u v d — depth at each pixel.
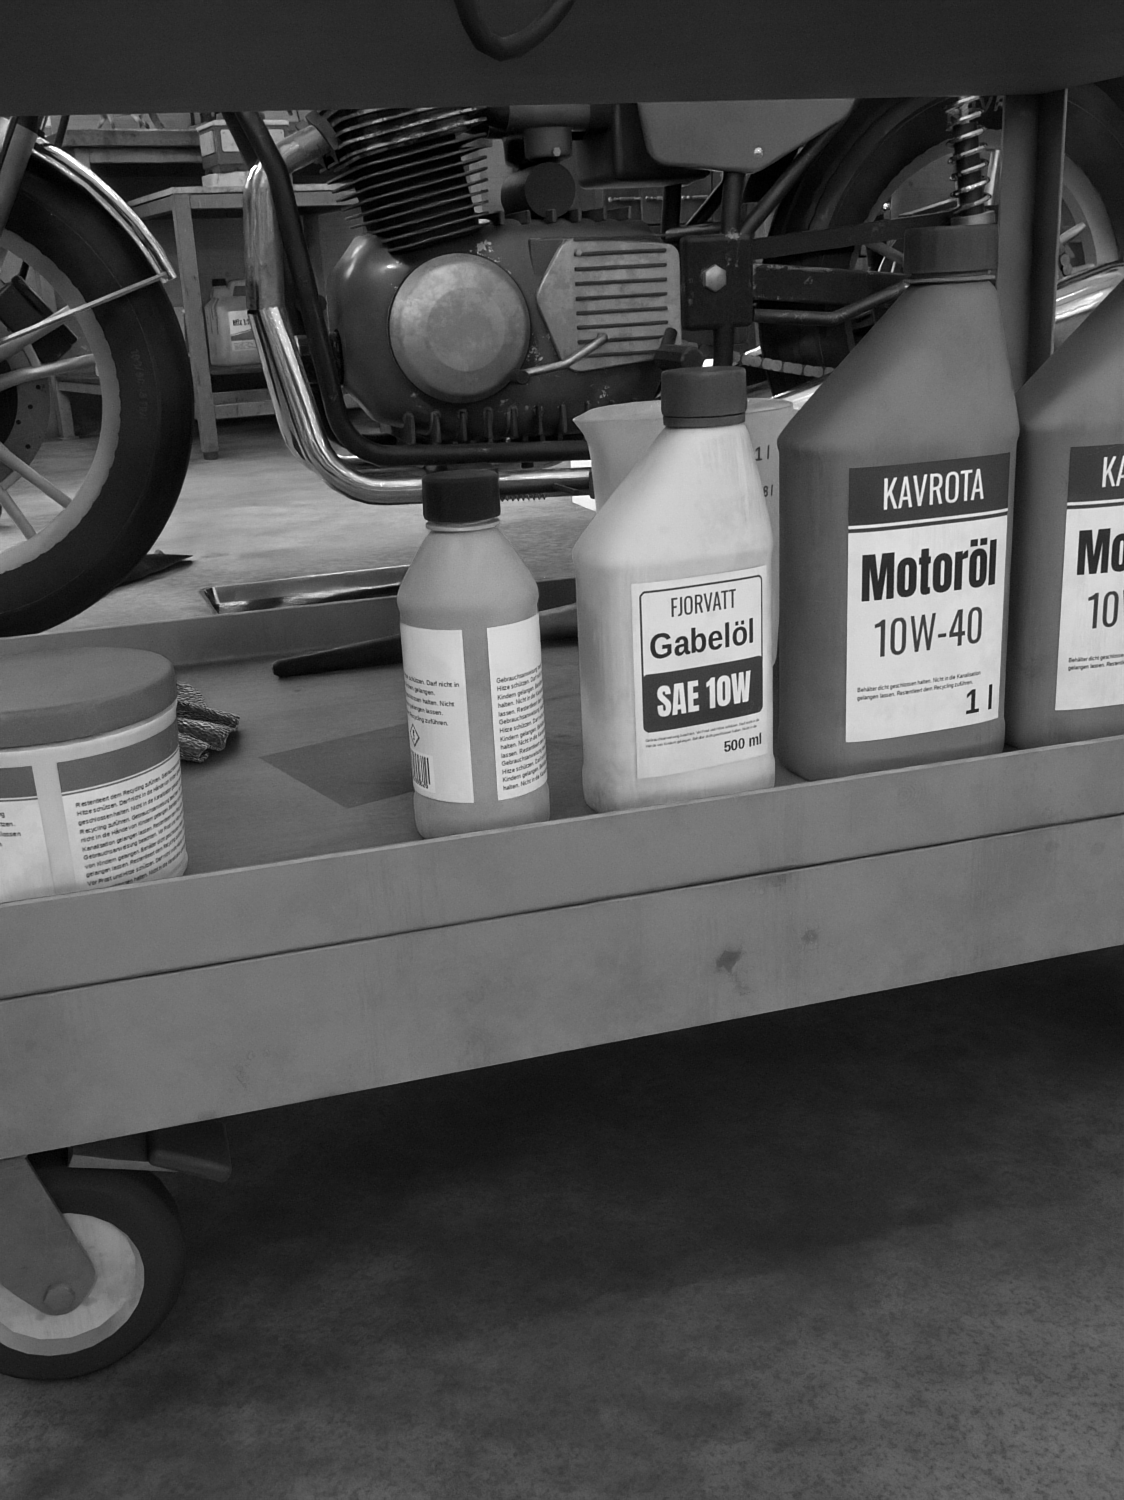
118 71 0.677
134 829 0.560
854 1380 0.585
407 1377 0.599
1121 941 0.645
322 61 0.678
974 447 0.625
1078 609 0.664
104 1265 0.597
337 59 0.675
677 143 1.845
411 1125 0.777
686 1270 0.654
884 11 0.621
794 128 1.881
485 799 0.598
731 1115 0.771
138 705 0.550
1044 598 0.665
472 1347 0.614
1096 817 0.621
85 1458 0.566
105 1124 0.535
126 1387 0.601
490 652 0.580
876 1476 0.538
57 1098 0.527
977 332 0.618
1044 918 0.629
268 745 0.761
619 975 0.578
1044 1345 0.598
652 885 0.569
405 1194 0.719
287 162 1.782
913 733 0.655
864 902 0.601
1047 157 0.991
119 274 1.786
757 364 2.007
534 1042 0.576
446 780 0.598
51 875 0.548
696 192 5.271
